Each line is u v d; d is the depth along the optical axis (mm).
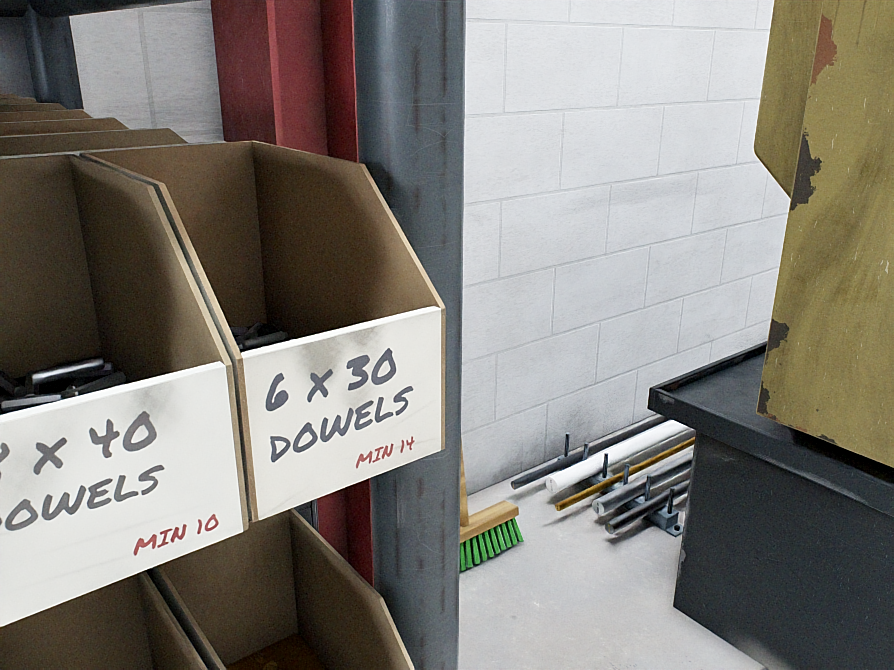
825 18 1123
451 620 566
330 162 453
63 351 488
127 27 1225
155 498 320
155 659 586
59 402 289
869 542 1271
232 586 624
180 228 354
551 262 2005
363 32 420
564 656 1520
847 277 1179
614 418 2388
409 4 404
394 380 390
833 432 1251
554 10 1770
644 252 2244
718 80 2233
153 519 322
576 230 2031
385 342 379
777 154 1326
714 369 1654
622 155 2061
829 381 1237
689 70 2137
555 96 1848
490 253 1860
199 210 522
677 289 2404
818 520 1336
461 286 489
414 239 449
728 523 1491
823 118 1157
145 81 1265
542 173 1894
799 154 1197
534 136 1842
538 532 1910
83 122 683
